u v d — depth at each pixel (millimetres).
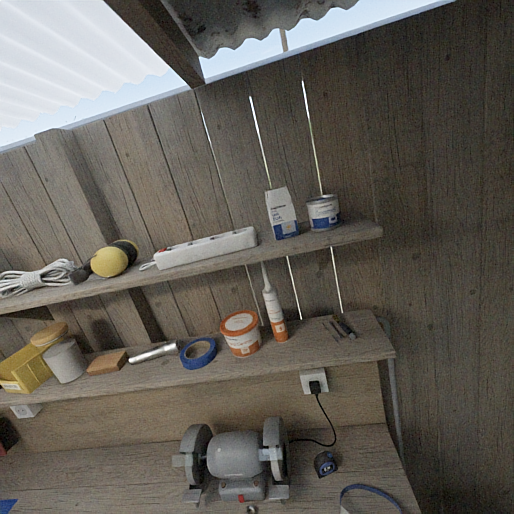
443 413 1030
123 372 831
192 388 1008
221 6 550
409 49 651
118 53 638
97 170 828
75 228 905
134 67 711
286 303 928
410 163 738
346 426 997
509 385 958
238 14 608
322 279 883
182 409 1052
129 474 1033
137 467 1052
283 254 580
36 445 1225
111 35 549
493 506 1184
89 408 1102
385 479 816
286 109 721
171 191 829
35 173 851
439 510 1228
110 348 1076
